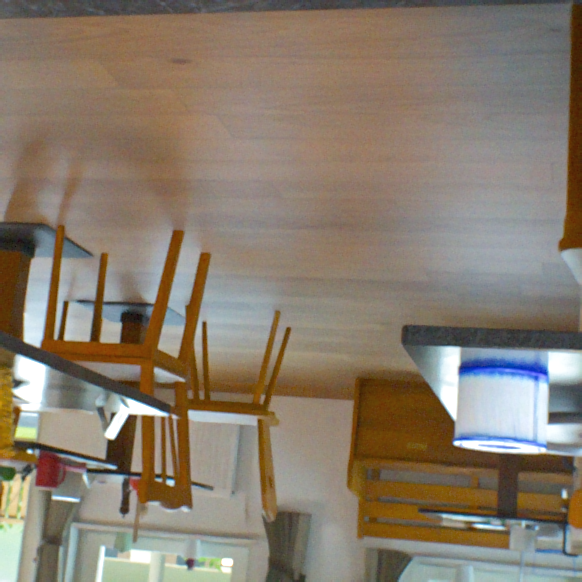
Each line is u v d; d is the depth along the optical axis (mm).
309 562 6816
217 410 4789
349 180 3083
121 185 3326
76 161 3147
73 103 2717
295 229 3609
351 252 3819
